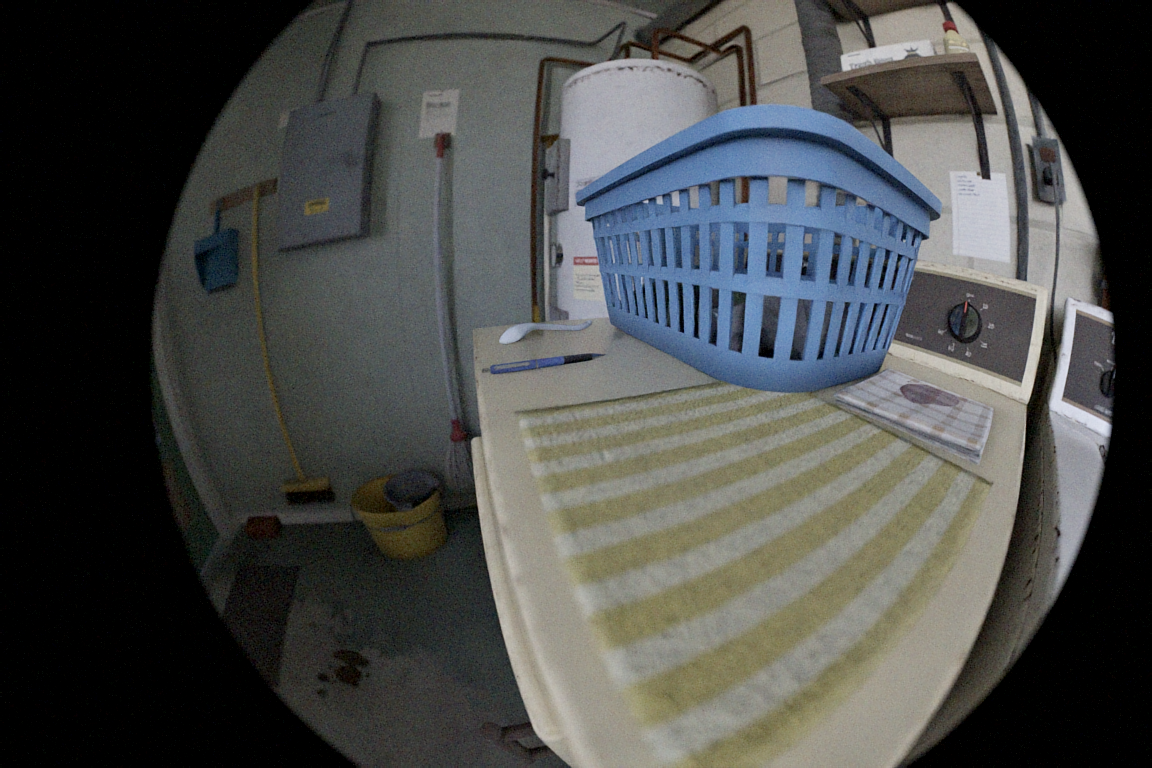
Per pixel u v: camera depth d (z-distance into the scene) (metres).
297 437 0.941
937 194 0.442
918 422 0.211
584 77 0.698
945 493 0.138
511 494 0.167
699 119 0.742
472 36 0.824
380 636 0.659
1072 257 0.199
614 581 0.113
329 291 0.906
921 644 0.065
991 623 0.097
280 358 0.849
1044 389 0.289
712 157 0.233
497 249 1.168
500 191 1.107
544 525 0.147
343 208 0.773
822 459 0.190
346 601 0.730
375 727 0.355
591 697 0.070
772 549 0.126
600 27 1.014
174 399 0.464
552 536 0.141
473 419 1.299
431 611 0.820
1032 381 0.240
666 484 0.173
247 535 0.736
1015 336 0.268
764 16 0.644
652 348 0.457
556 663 0.082
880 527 0.127
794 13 0.554
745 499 0.160
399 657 0.615
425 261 1.059
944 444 0.192
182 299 0.491
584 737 0.057
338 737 0.255
